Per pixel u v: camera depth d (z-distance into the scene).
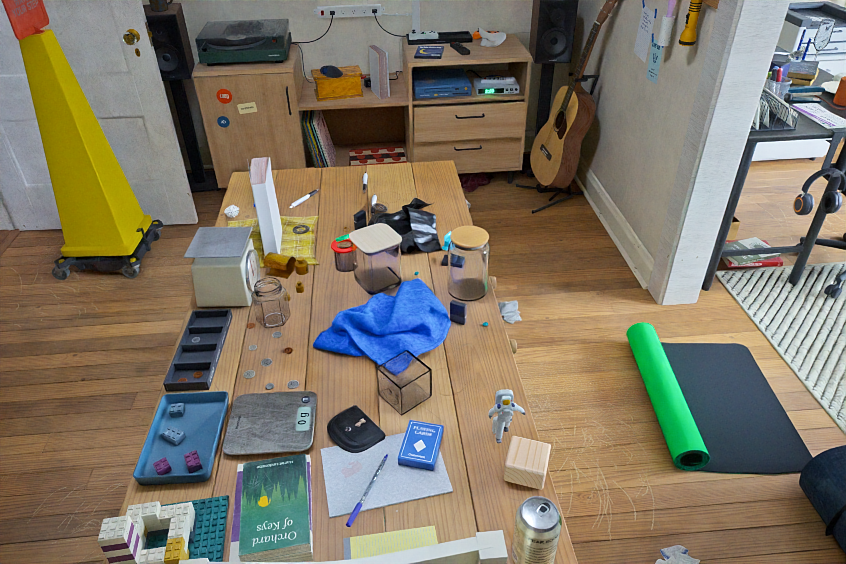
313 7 3.388
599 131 3.296
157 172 3.117
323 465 1.148
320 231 1.811
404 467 1.141
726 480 1.984
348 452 1.170
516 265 2.951
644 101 2.740
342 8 3.372
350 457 1.161
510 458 1.100
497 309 1.510
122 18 2.687
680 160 2.414
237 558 0.987
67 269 2.902
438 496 1.097
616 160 3.093
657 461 2.046
